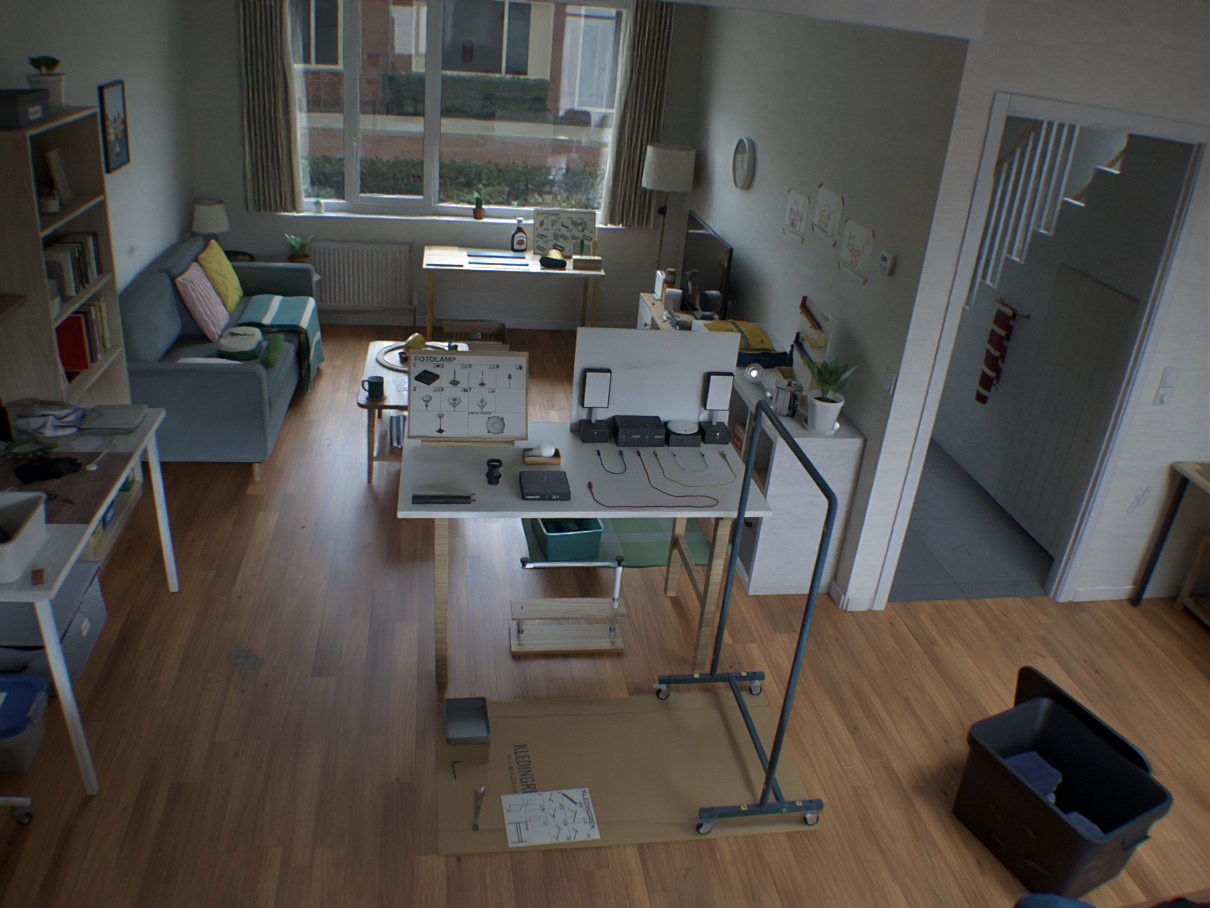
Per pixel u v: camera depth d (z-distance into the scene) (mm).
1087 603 4223
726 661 3635
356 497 4512
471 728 3163
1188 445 3932
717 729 3276
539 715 3261
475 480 3182
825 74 4191
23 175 2967
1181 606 4223
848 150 3961
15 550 2316
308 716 3141
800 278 4525
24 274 3117
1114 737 2804
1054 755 3000
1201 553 4086
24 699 2757
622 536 4409
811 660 3684
